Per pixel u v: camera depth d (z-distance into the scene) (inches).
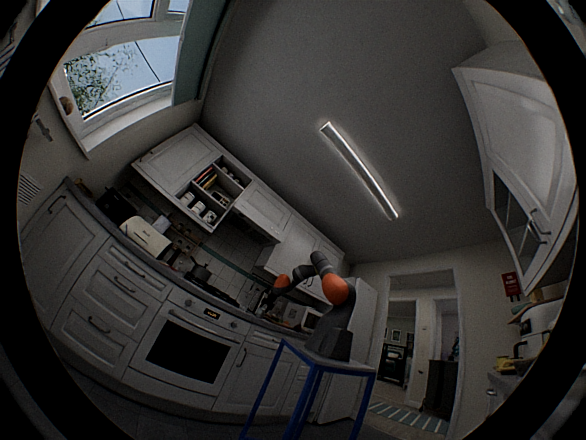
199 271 43.10
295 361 39.24
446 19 12.91
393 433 24.59
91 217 19.77
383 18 18.81
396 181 49.40
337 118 41.89
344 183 59.28
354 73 30.91
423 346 71.52
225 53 34.66
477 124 21.30
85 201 19.01
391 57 24.76
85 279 15.81
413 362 68.26
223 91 45.54
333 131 43.24
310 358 18.77
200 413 19.36
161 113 35.90
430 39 17.94
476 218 43.12
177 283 28.89
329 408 34.88
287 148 56.61
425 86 26.05
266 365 33.83
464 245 54.90
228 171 66.17
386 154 44.09
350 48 26.61
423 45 19.64
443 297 82.87
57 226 13.41
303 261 68.39
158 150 42.06
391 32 20.54
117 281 19.85
